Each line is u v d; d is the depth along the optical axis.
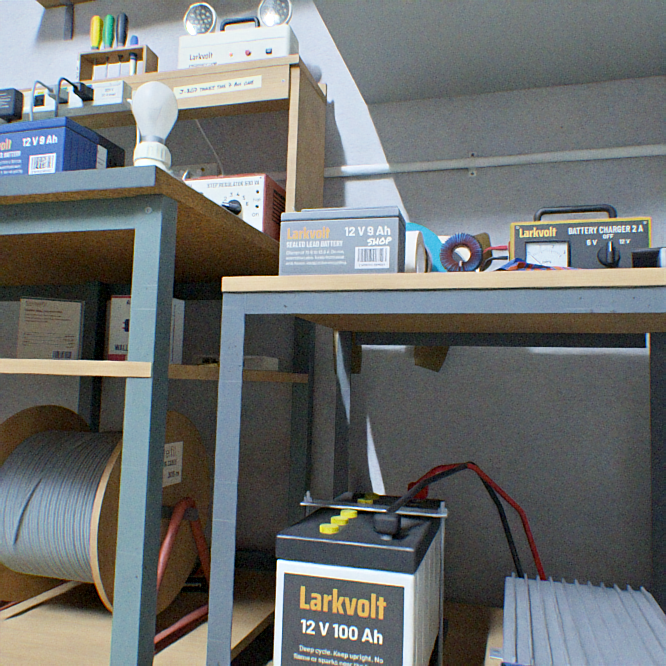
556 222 0.898
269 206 1.116
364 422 1.298
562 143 1.241
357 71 1.214
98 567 0.855
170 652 0.900
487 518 1.214
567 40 1.086
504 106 1.280
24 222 0.787
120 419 1.458
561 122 1.246
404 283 0.686
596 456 1.171
